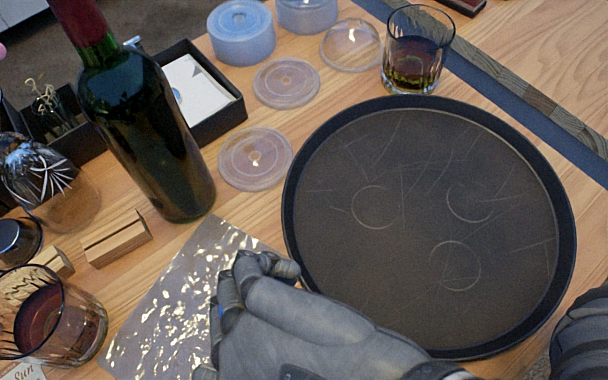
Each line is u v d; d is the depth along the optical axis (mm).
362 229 458
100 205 492
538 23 630
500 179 484
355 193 482
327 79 582
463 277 426
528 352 391
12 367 397
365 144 516
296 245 450
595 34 615
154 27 1810
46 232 476
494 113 541
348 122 533
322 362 170
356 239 453
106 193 501
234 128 544
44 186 405
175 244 463
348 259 441
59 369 397
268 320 188
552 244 440
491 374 382
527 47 603
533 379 1043
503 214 461
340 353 169
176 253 458
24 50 1783
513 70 579
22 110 500
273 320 186
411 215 465
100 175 514
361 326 174
